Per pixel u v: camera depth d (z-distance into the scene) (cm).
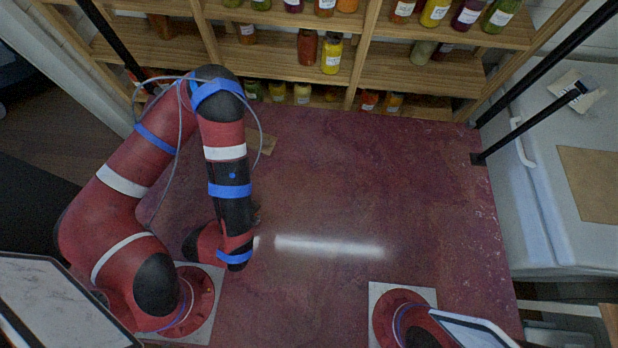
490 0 85.4
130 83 140.1
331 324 78.9
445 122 112.9
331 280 84.1
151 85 108.7
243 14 88.0
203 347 75.1
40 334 30.0
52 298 36.7
